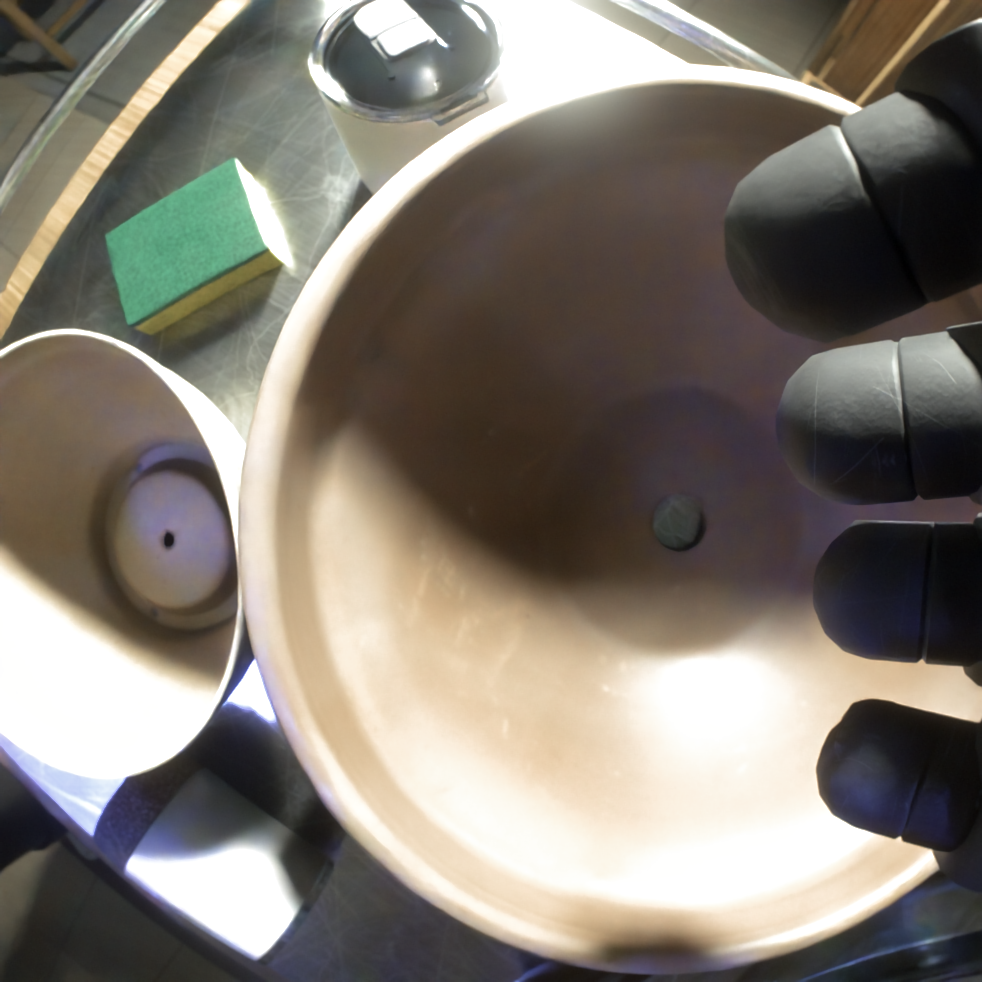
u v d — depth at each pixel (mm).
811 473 83
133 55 1350
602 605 274
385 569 214
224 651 265
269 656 162
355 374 192
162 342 298
